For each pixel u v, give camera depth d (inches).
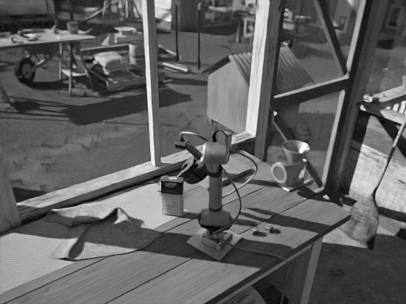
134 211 62.10
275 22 74.76
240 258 53.51
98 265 51.36
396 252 104.70
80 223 57.64
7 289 47.31
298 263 68.73
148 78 64.00
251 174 73.92
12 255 52.45
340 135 114.44
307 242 57.64
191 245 55.23
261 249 55.29
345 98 107.18
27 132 163.11
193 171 58.06
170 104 198.52
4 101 192.13
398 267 99.68
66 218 59.41
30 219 61.85
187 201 65.18
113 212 59.15
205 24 417.17
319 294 90.68
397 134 103.23
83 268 50.97
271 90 85.83
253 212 63.11
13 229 57.19
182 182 58.19
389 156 98.92
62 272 50.06
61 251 53.05
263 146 89.40
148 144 157.42
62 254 52.22
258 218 61.73
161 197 59.79
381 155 108.85
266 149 93.98
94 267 51.02
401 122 99.14
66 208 60.91
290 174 66.16
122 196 65.73
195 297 47.21
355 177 118.19
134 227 57.42
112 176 68.65
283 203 65.71
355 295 90.88
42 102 194.62
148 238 56.25
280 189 69.58
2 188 54.61
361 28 97.59
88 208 60.91
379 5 95.27
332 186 123.83
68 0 262.52
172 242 55.91
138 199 65.12
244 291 75.73
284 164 65.87
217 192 48.56
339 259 101.38
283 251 55.10
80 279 49.11
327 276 95.85
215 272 51.00
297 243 56.74
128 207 63.01
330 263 99.93
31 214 59.20
